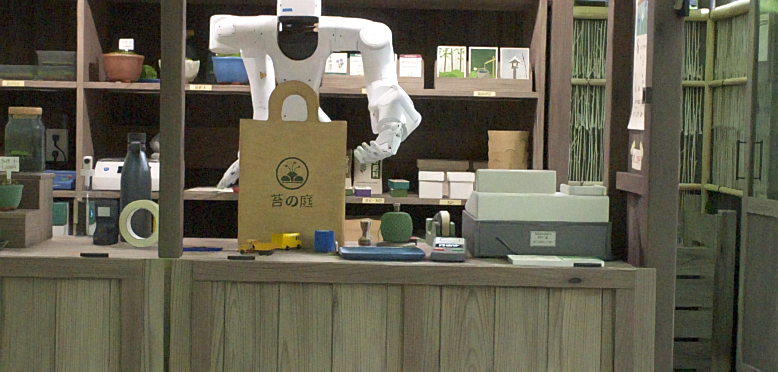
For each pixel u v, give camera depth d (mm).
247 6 4762
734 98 6187
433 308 2825
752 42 5486
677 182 2828
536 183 3025
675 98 2818
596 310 2828
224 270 2805
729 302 5878
